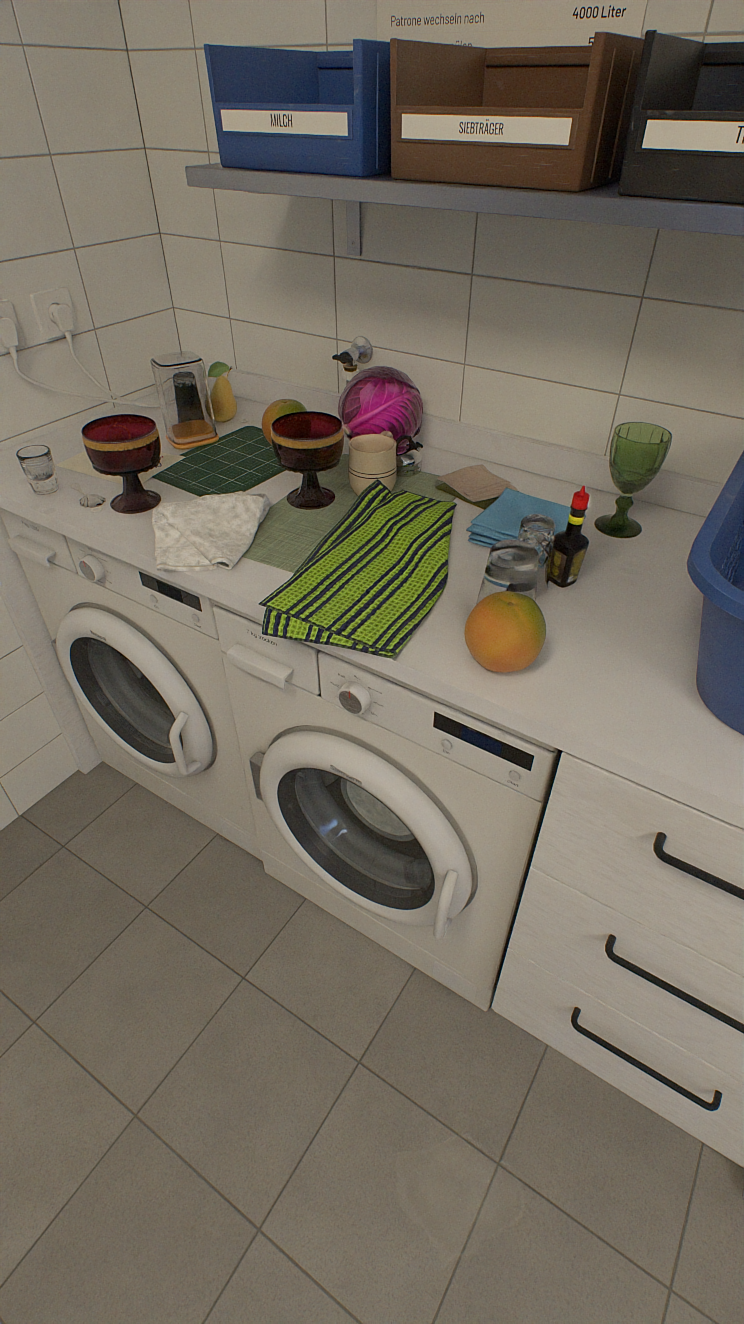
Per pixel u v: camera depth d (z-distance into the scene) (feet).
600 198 2.508
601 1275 3.559
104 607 4.498
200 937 4.965
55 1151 3.962
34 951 4.878
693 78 2.801
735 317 3.300
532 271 3.690
